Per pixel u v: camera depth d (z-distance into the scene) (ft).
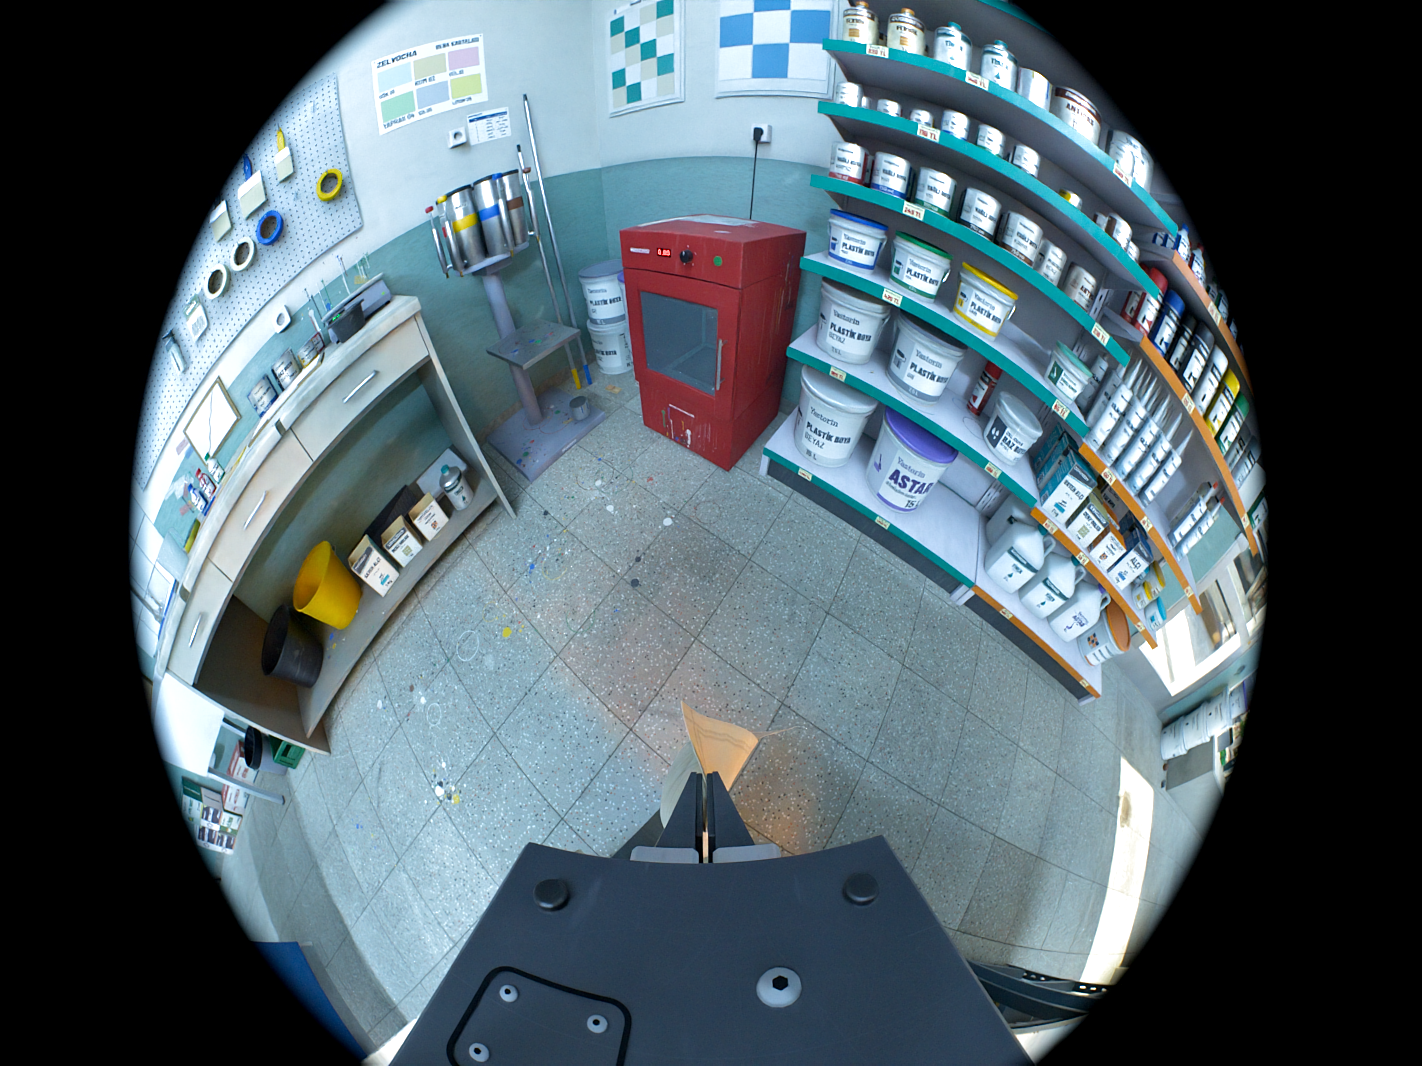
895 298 2.273
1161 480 0.939
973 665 3.115
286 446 1.239
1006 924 1.270
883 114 1.168
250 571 1.661
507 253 2.740
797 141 2.372
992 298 1.721
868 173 1.919
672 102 2.525
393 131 1.066
